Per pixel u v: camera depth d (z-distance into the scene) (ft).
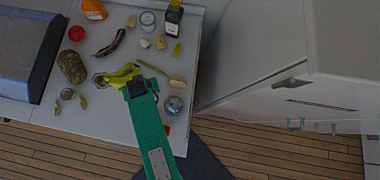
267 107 2.338
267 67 1.511
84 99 3.202
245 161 5.375
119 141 2.990
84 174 5.444
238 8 2.612
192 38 3.507
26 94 3.024
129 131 3.032
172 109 2.916
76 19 3.743
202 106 4.337
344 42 0.971
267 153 5.415
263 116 3.267
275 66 1.389
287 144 5.466
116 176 5.395
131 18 3.575
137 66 3.138
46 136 5.827
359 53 0.948
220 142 5.566
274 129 5.612
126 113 3.125
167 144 1.658
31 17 3.342
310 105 1.797
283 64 1.287
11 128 5.946
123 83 2.942
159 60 3.397
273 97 1.765
